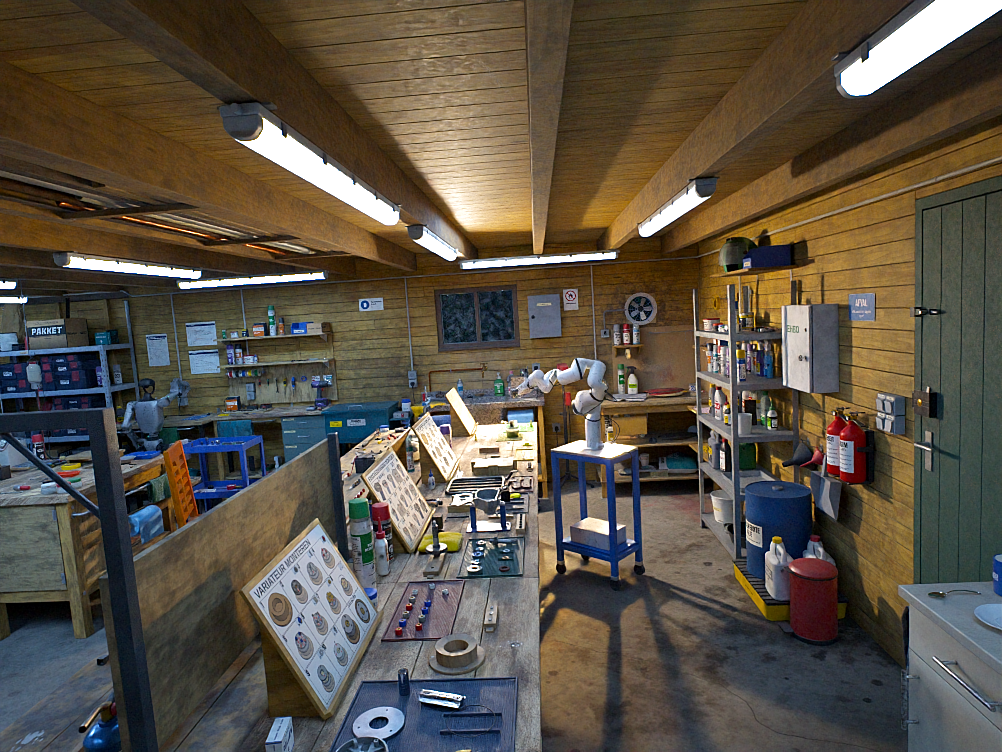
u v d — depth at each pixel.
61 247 3.084
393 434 4.504
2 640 3.615
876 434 2.914
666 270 5.934
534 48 1.064
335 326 6.159
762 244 4.218
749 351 4.257
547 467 6.187
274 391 6.239
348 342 6.168
